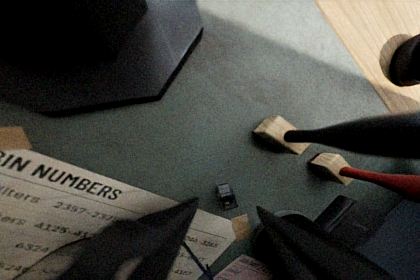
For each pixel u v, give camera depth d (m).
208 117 0.088
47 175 0.073
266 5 0.081
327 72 0.102
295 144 0.088
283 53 0.090
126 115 0.076
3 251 0.076
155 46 0.064
